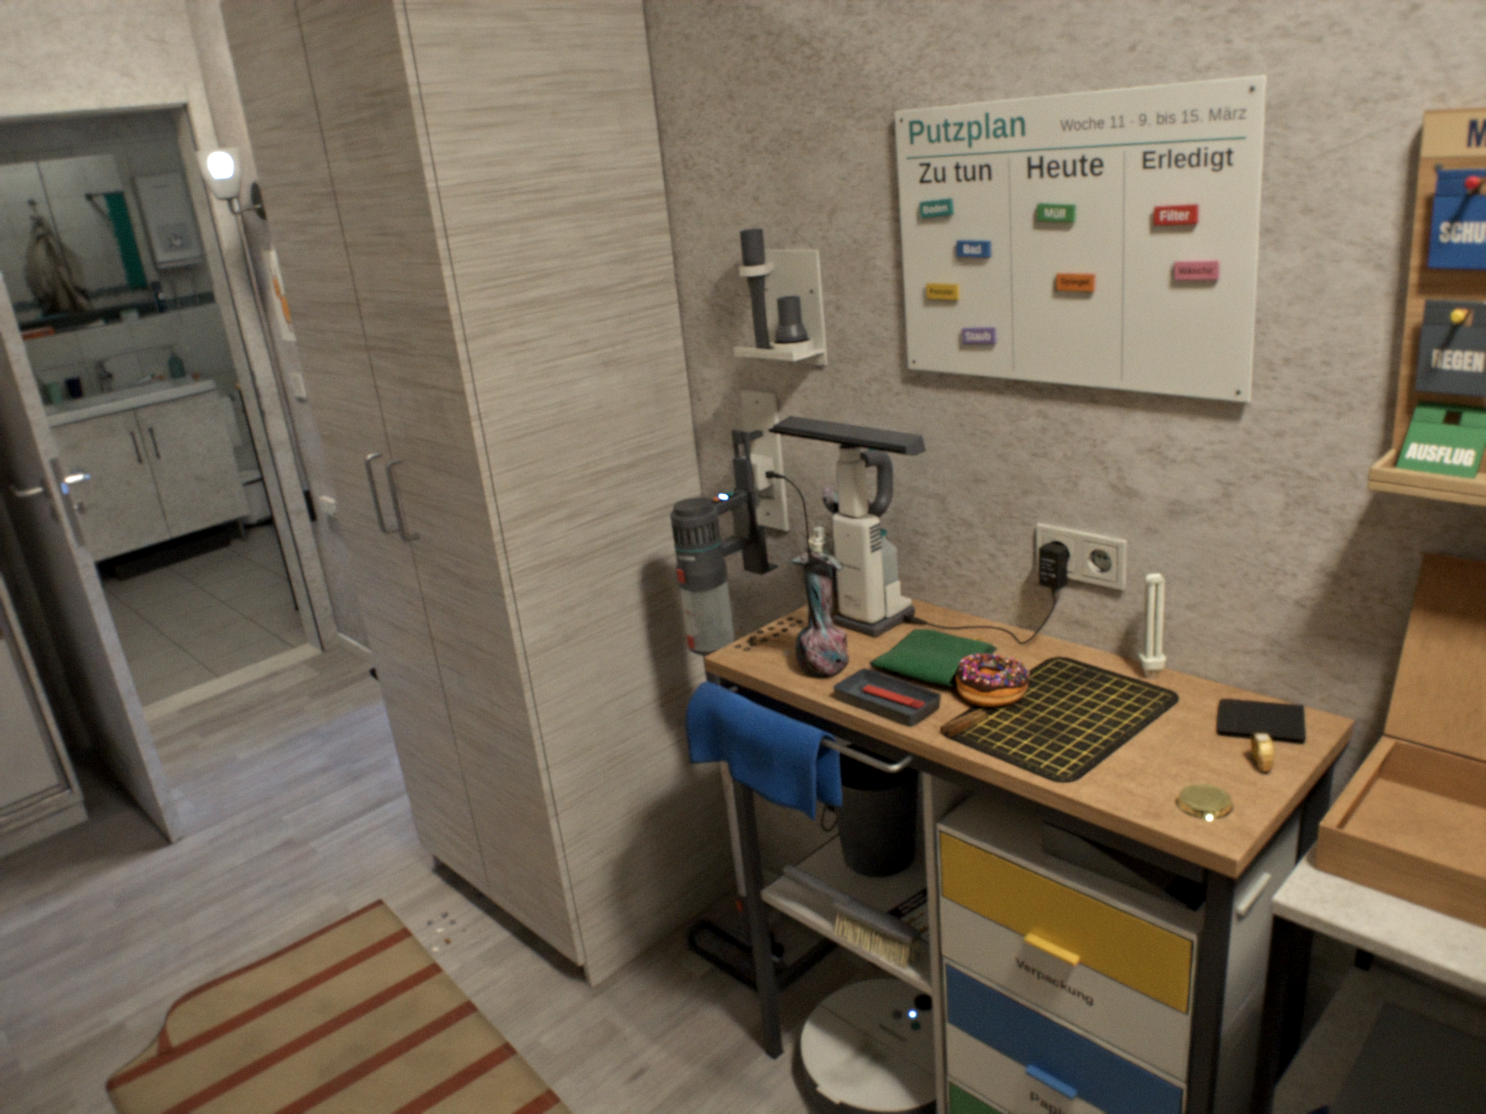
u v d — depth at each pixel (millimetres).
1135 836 1304
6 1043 2339
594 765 2240
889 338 1822
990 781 1447
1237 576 1514
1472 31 1120
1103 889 1404
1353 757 1473
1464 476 1187
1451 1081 1335
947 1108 1811
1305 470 1399
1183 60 1343
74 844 3072
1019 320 1616
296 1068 2206
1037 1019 1554
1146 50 1371
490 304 1875
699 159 2003
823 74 1743
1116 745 1449
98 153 5290
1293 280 1335
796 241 1899
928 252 1692
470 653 2197
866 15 1650
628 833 2345
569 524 2082
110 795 3314
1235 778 1355
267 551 5404
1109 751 1438
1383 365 1292
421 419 2025
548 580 2072
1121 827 1315
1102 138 1435
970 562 1851
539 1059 2179
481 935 2553
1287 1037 1638
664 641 2313
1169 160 1382
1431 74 1160
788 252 1913
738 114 1900
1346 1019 1448
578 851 2254
